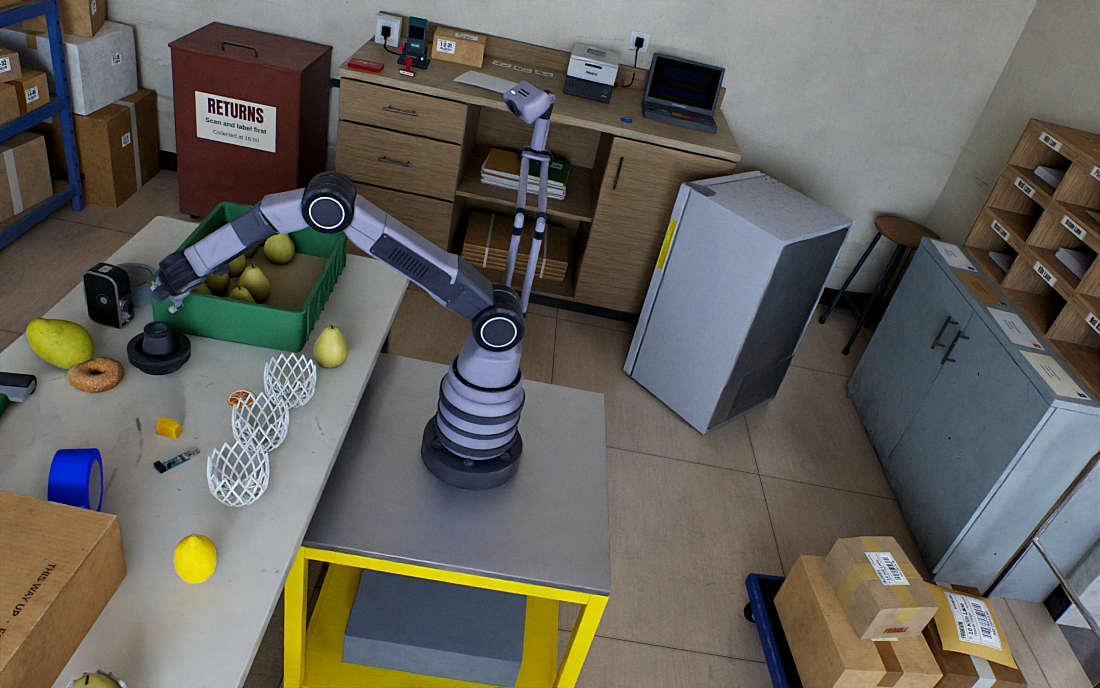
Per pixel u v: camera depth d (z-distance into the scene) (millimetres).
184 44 3090
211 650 1010
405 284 1871
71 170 3267
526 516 1483
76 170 3280
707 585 2342
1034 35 3229
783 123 3602
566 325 3413
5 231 2913
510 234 3595
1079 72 2906
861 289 4058
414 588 1744
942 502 2518
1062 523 2352
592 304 3441
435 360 3007
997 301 2585
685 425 2987
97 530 985
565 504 1530
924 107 3526
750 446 2959
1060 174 2670
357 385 1521
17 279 2889
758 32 3387
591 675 2009
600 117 3038
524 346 3211
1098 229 2308
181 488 1222
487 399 1424
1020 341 2360
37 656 881
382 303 1779
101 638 992
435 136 3035
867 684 1778
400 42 3365
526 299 1645
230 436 1337
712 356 2814
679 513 2578
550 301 3499
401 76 2962
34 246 3088
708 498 2668
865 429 3206
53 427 1270
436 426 1512
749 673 2109
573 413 1775
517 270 3502
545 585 1369
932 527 2545
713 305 2756
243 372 1483
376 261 1930
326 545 1333
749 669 2120
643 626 2171
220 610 1061
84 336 1380
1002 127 3339
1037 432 2166
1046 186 2605
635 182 3100
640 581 2304
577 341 3324
